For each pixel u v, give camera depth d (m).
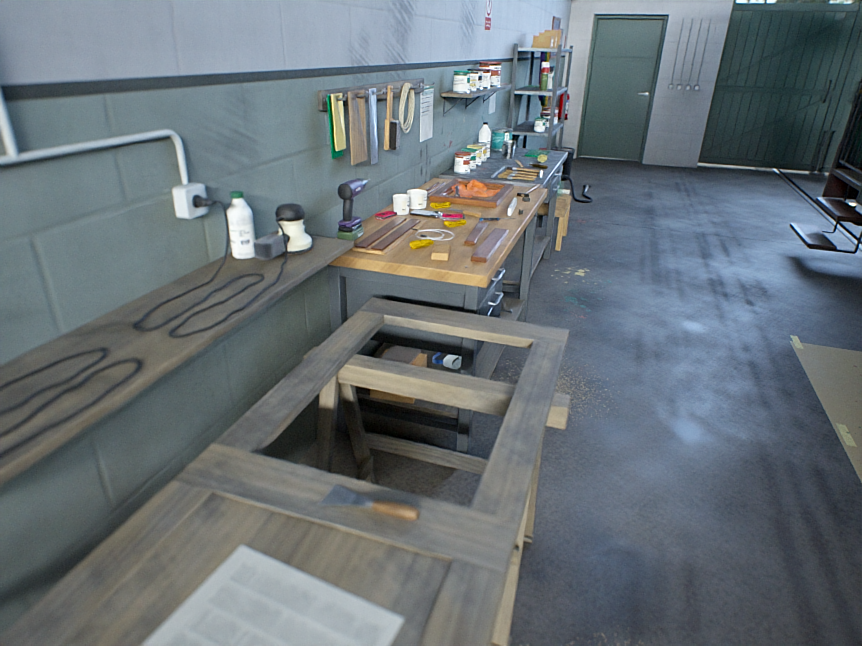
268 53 1.790
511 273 3.948
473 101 3.964
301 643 0.876
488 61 4.391
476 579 0.983
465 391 1.599
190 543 1.045
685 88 8.401
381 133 2.703
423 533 1.073
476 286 2.092
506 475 1.224
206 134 1.584
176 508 1.114
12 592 1.238
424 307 1.997
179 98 1.469
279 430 1.382
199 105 1.541
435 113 3.400
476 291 2.100
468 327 1.864
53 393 1.046
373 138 2.513
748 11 8.069
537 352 1.722
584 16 8.475
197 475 1.200
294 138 2.005
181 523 1.083
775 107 8.429
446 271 2.062
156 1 1.353
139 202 1.399
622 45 8.652
